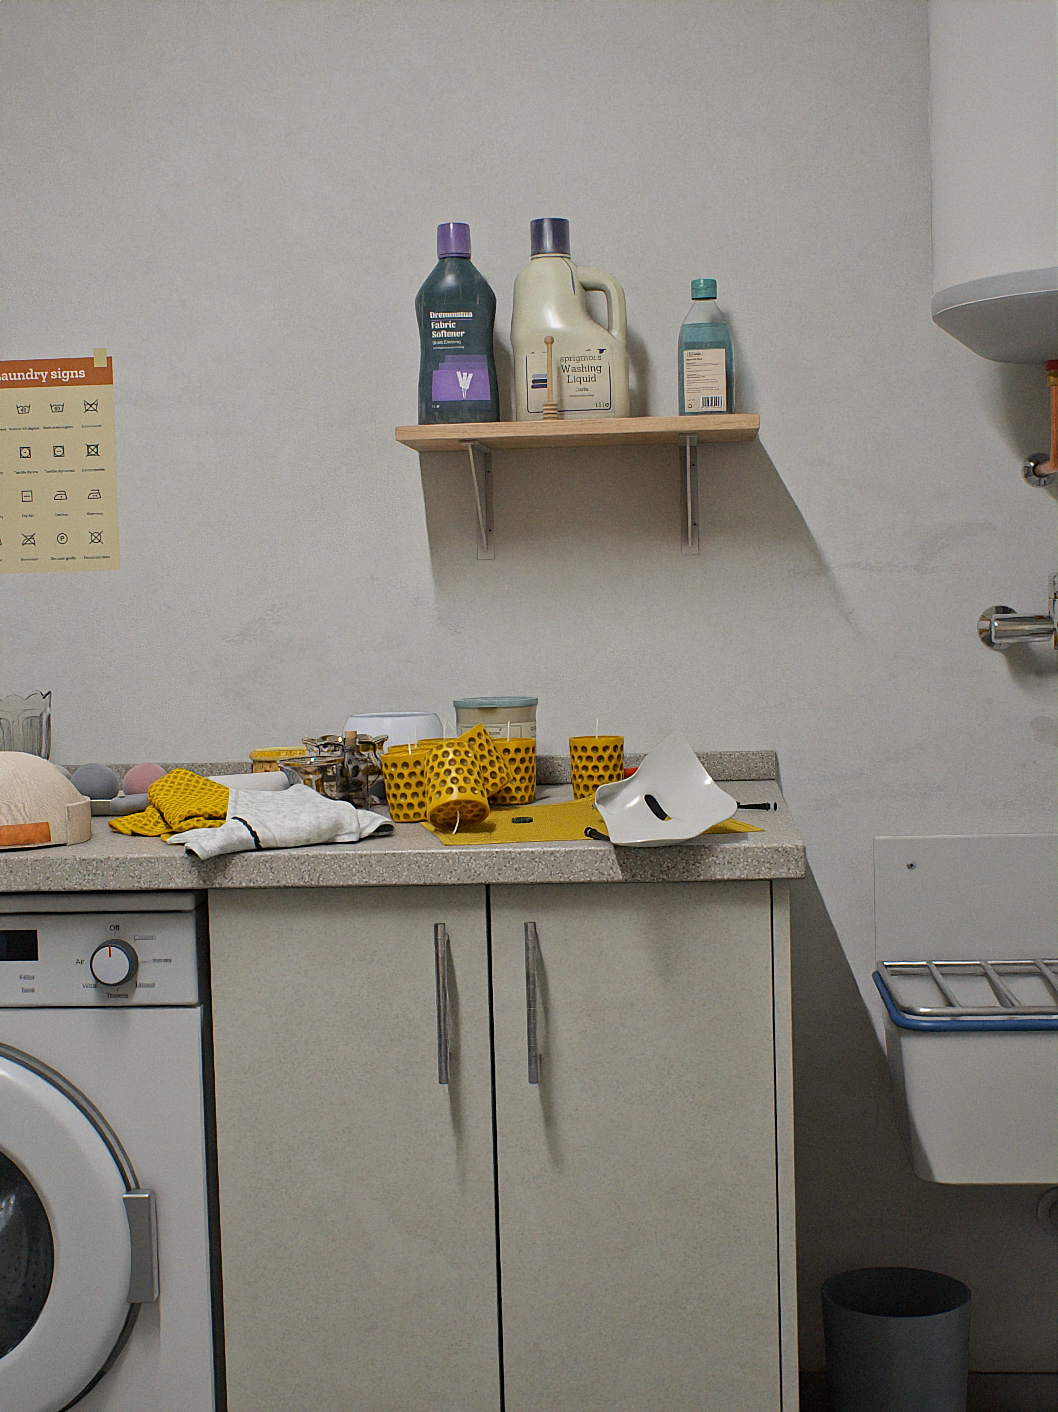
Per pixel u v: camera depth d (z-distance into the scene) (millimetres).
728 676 2767
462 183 2756
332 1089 2155
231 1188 2171
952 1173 2449
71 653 2840
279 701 2820
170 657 2829
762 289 2732
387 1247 2161
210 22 2771
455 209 2759
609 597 2774
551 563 2778
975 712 2743
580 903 2122
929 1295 2649
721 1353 2139
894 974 2759
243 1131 2166
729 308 2737
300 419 2794
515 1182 2145
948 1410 2515
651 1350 2144
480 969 2135
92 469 2820
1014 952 2745
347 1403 2175
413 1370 2167
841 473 2739
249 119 2775
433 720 2662
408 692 2804
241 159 2779
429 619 2796
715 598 2762
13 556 2837
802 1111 2795
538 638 2785
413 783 2342
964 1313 2523
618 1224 2139
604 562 2772
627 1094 2130
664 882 2114
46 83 2794
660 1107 2128
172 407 2807
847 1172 2795
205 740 2832
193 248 2792
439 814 2229
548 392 2578
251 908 2151
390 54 2754
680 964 2117
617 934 2121
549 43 2736
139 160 2790
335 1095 2156
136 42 2781
